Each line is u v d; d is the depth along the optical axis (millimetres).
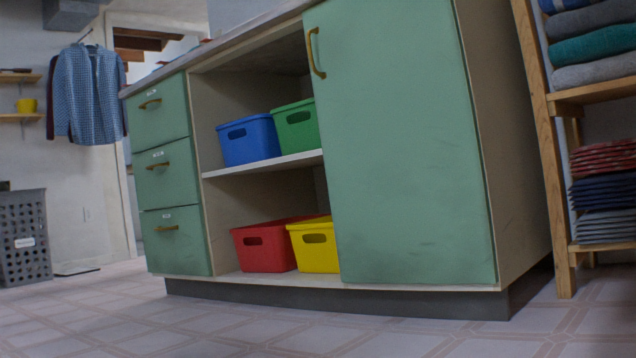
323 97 1310
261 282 1560
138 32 4749
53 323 1668
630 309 947
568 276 1126
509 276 1071
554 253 1150
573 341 861
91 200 3613
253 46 1564
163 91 1844
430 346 1009
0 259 2736
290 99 2134
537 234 1252
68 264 3393
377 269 1227
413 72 1122
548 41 1412
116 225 3738
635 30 983
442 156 1087
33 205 2906
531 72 1164
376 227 1222
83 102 3318
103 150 3743
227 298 1772
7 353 1286
